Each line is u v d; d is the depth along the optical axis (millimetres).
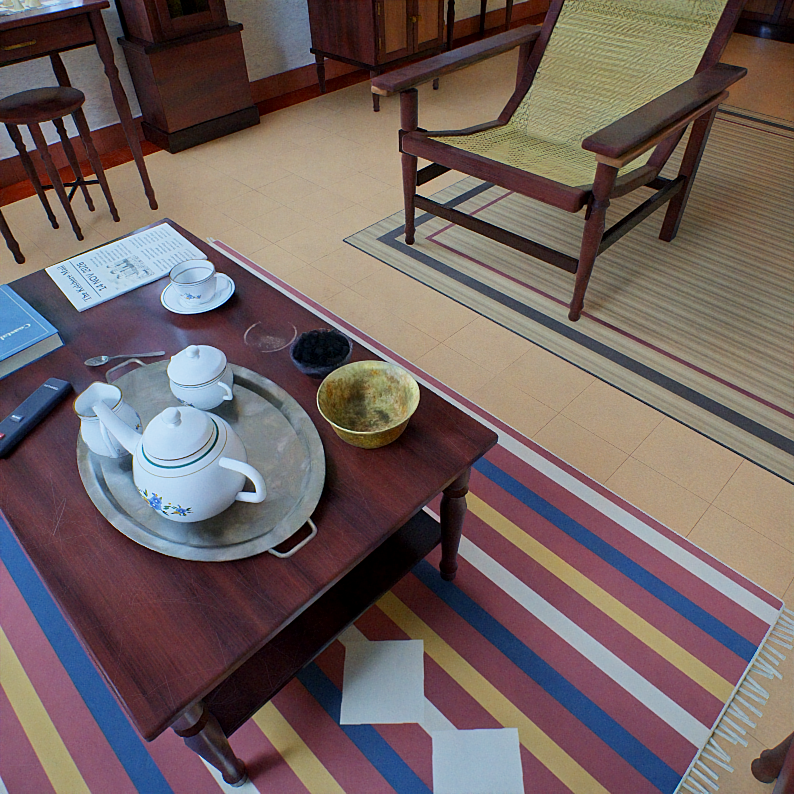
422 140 1773
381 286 1963
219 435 771
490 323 1814
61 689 1074
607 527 1294
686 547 1254
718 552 1251
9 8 1841
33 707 1052
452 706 1044
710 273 1971
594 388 1607
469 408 1555
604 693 1052
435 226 2220
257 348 1075
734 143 2713
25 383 1022
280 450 900
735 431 1480
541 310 1845
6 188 2555
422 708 1042
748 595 1175
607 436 1486
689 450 1448
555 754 986
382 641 1128
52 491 858
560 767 972
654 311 1831
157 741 1011
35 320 1093
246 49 3039
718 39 1746
